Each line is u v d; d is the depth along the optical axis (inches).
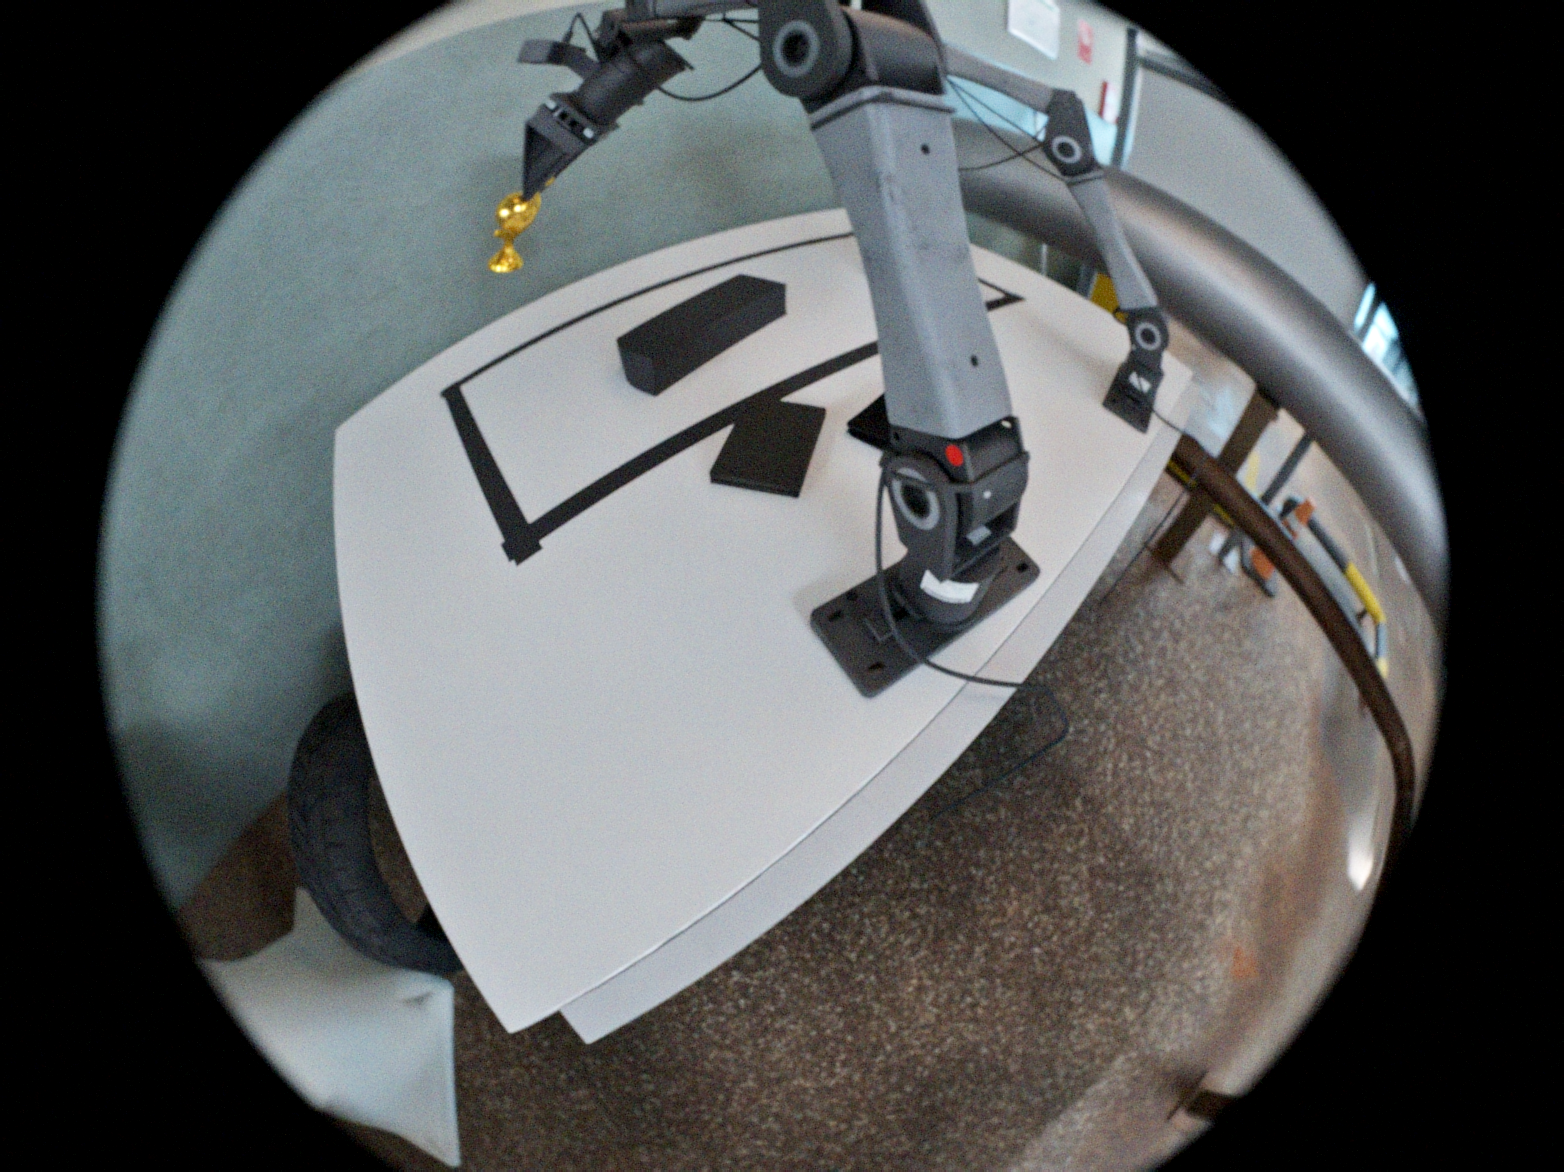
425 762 12.09
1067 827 39.79
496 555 16.07
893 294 8.29
